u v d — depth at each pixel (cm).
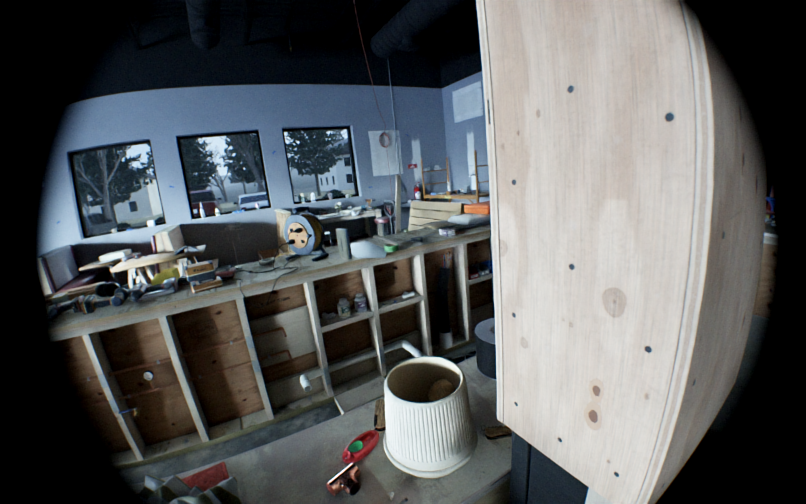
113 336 156.9
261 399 203.8
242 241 576.4
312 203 629.6
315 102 603.4
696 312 21.2
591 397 30.7
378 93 662.7
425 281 238.2
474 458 53.0
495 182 36.8
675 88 19.6
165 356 172.1
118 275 482.1
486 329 78.1
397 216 278.8
